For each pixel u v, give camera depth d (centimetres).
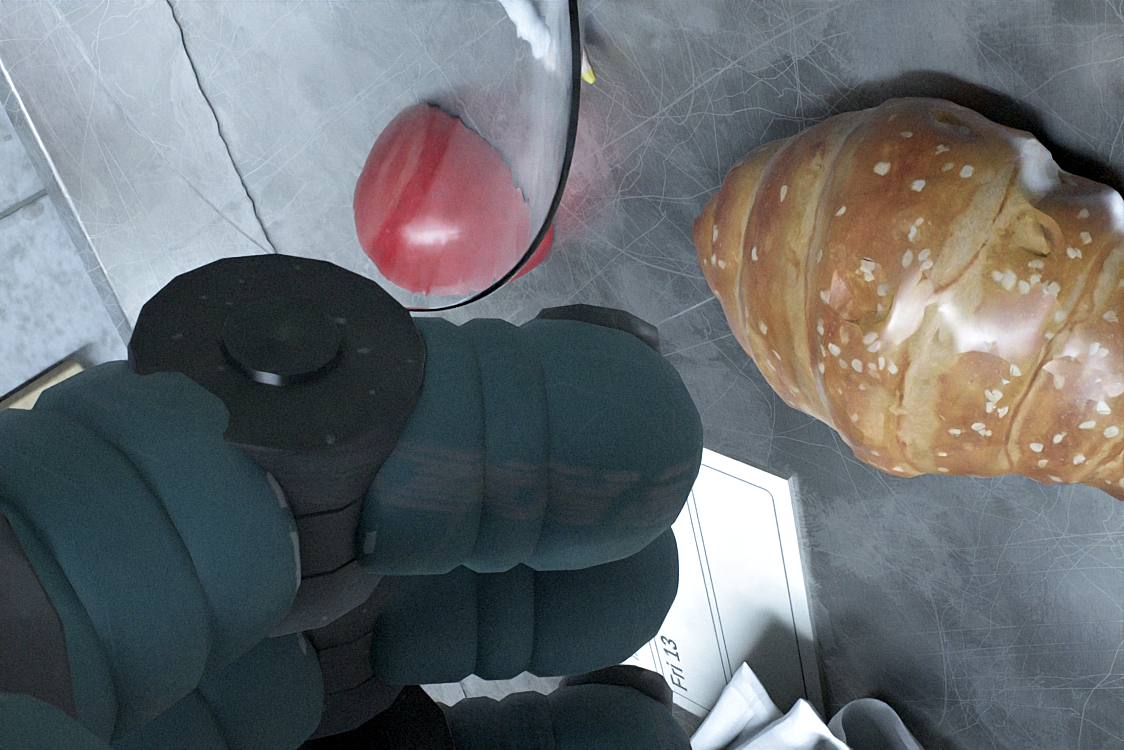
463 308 48.3
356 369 6.7
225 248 54.0
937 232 26.1
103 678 5.7
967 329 26.2
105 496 5.8
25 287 50.7
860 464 38.0
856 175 27.3
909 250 26.3
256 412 6.3
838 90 31.2
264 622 6.4
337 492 6.5
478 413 6.8
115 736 6.2
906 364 26.9
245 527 6.1
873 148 27.3
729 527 43.9
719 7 32.3
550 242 41.9
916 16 28.7
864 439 28.9
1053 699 37.9
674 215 37.6
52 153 48.2
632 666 10.0
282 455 6.2
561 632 8.5
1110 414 26.2
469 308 48.0
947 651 40.0
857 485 38.6
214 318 6.7
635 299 41.0
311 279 7.1
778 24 31.3
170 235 52.1
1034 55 27.3
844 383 28.0
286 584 6.4
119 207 50.4
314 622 7.2
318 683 8.1
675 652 51.1
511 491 6.8
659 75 34.9
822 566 42.0
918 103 27.9
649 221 38.5
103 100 49.1
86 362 53.0
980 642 38.7
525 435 6.8
